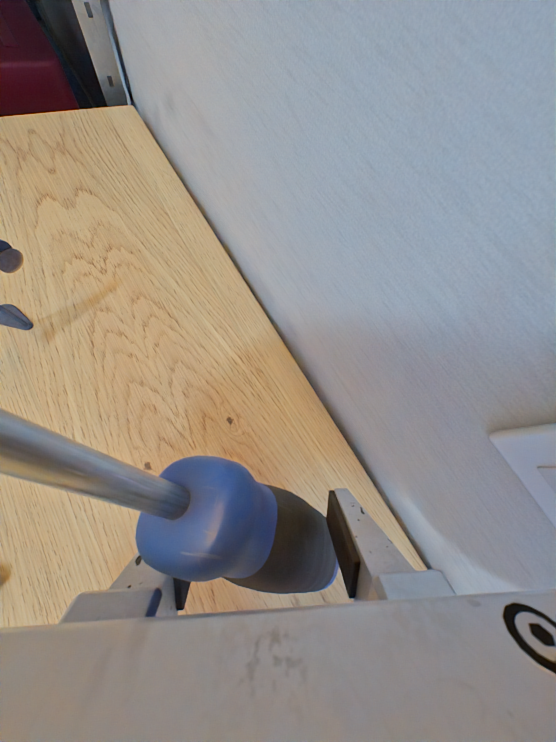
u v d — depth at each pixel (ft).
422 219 0.492
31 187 1.196
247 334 1.177
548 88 0.307
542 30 0.293
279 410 1.093
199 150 1.155
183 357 1.083
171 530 0.167
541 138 0.328
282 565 0.227
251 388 1.099
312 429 1.095
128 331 1.071
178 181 1.386
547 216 0.354
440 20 0.356
